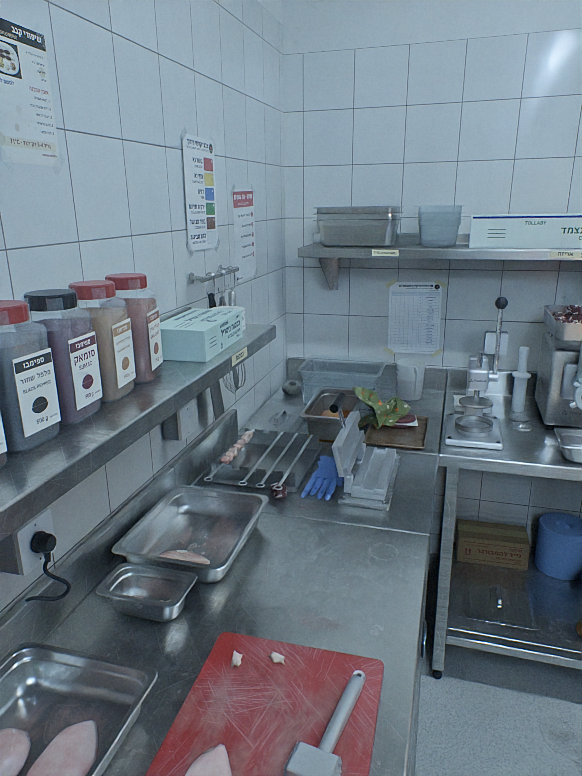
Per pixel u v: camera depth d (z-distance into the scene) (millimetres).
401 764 861
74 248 1155
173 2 1462
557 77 2088
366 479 1659
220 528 1472
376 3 2171
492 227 2095
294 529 1465
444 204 2306
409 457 1863
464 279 2368
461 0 2098
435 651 2139
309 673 1004
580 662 1995
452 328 2438
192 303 1684
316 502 1594
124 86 1283
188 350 1218
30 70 1011
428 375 2493
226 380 1981
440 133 2237
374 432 2061
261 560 1342
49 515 1050
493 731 1971
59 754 846
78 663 985
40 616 1094
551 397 2016
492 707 2061
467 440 1932
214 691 971
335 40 2242
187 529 1469
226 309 1425
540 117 2136
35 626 1083
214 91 1725
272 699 954
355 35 2219
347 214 2198
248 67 1969
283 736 889
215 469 1687
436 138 2246
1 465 739
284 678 994
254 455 1888
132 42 1301
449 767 1850
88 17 1151
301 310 2592
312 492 1638
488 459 1845
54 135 1078
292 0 2243
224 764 824
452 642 2108
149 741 902
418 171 2297
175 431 1544
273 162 2291
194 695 964
